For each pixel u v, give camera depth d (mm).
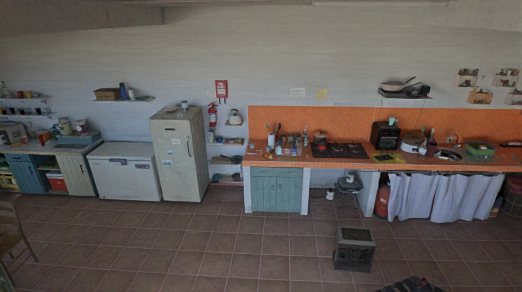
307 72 4005
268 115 4301
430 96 4029
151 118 3783
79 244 3583
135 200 4477
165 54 4028
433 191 3791
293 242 3623
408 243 3576
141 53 4043
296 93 4140
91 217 4083
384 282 3046
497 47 3696
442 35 3684
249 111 4294
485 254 3374
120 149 4313
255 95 4194
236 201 4450
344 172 4637
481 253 3391
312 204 4364
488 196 3779
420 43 3744
